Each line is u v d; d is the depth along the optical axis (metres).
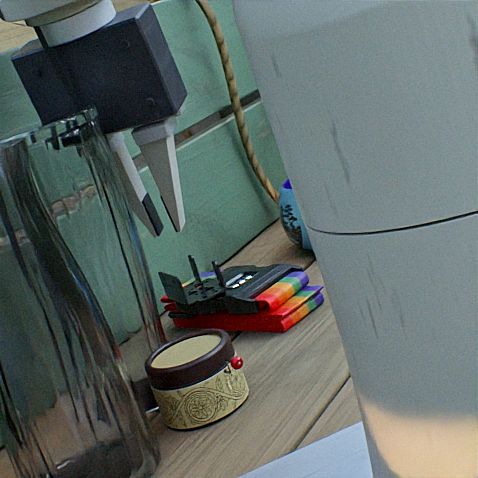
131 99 0.639
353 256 0.298
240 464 0.509
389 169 0.276
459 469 0.296
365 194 0.284
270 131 1.006
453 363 0.287
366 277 0.297
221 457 0.524
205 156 0.900
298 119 0.293
